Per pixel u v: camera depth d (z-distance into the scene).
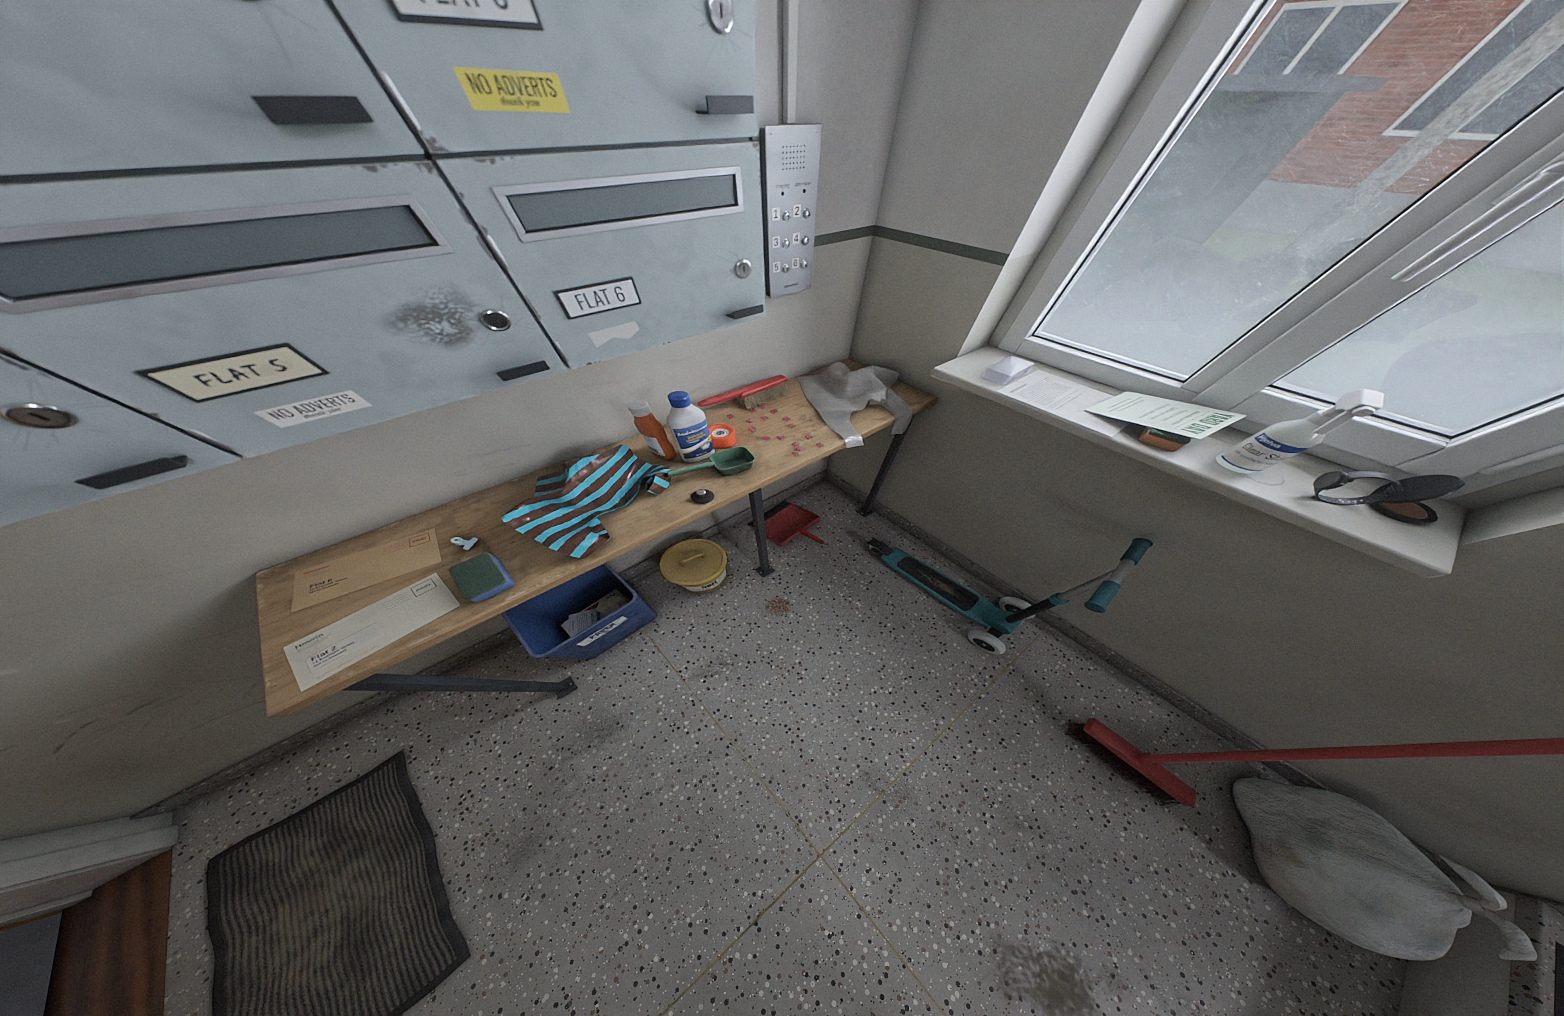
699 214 0.434
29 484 0.303
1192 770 1.075
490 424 0.707
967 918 0.880
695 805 1.015
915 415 1.168
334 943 0.844
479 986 0.809
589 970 0.825
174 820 0.987
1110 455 0.832
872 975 0.823
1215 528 0.779
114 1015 0.775
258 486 0.575
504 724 1.140
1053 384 0.849
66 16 0.193
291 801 1.015
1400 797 0.875
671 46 0.322
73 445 0.301
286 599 0.631
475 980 0.814
